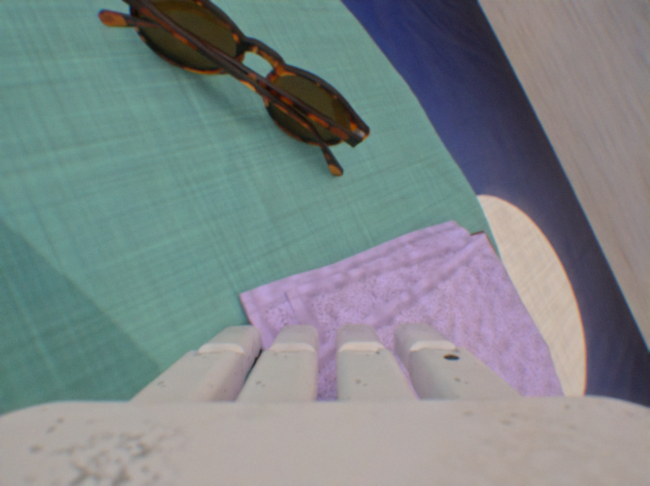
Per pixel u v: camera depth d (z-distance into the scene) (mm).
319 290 206
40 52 184
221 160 222
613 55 573
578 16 586
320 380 181
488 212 357
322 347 186
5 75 173
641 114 573
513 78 470
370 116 304
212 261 203
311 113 218
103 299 171
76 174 179
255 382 81
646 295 650
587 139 635
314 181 255
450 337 223
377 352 105
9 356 148
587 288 425
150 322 179
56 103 182
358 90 305
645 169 593
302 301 200
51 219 169
